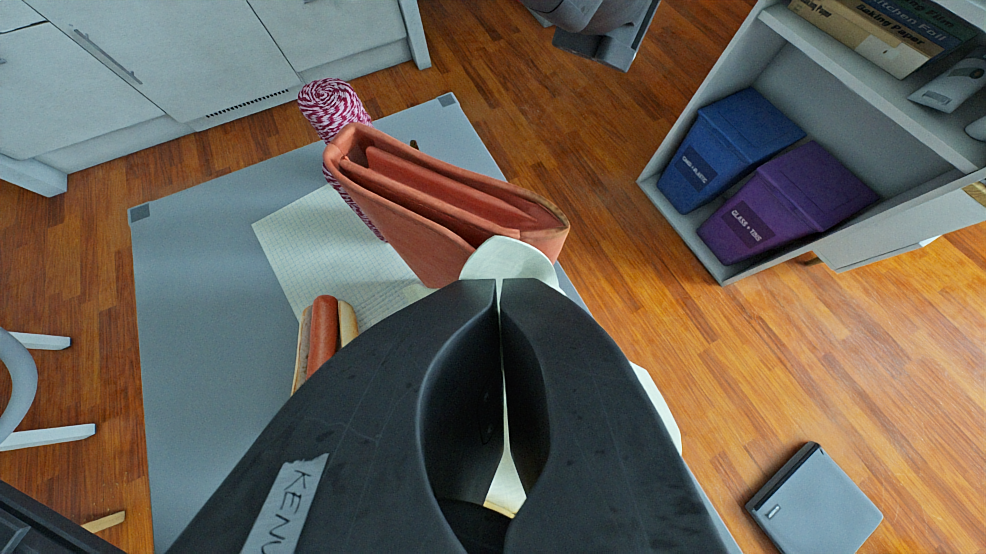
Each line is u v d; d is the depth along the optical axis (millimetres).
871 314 1166
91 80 1155
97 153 1398
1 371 1091
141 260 300
